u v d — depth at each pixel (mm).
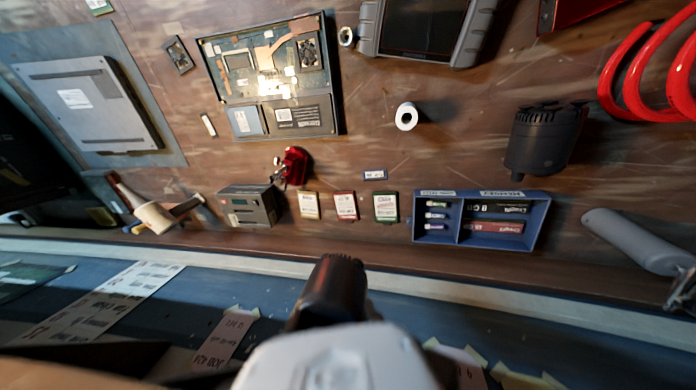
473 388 354
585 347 396
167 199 821
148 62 579
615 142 407
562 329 421
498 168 470
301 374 100
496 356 390
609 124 398
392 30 381
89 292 662
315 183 614
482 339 414
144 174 787
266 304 535
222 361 434
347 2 410
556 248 519
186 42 528
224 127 609
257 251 686
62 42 617
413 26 371
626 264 498
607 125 399
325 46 438
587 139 414
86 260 813
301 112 508
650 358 384
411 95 449
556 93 394
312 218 670
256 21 466
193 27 508
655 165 411
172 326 523
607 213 443
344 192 594
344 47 442
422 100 448
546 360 382
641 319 409
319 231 697
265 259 647
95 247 836
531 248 494
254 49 478
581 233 491
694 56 286
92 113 675
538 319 438
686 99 297
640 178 424
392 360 104
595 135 409
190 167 715
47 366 202
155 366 453
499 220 514
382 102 469
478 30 354
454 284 493
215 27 494
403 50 389
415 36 376
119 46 578
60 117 715
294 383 96
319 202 642
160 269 705
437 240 560
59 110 702
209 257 691
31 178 809
